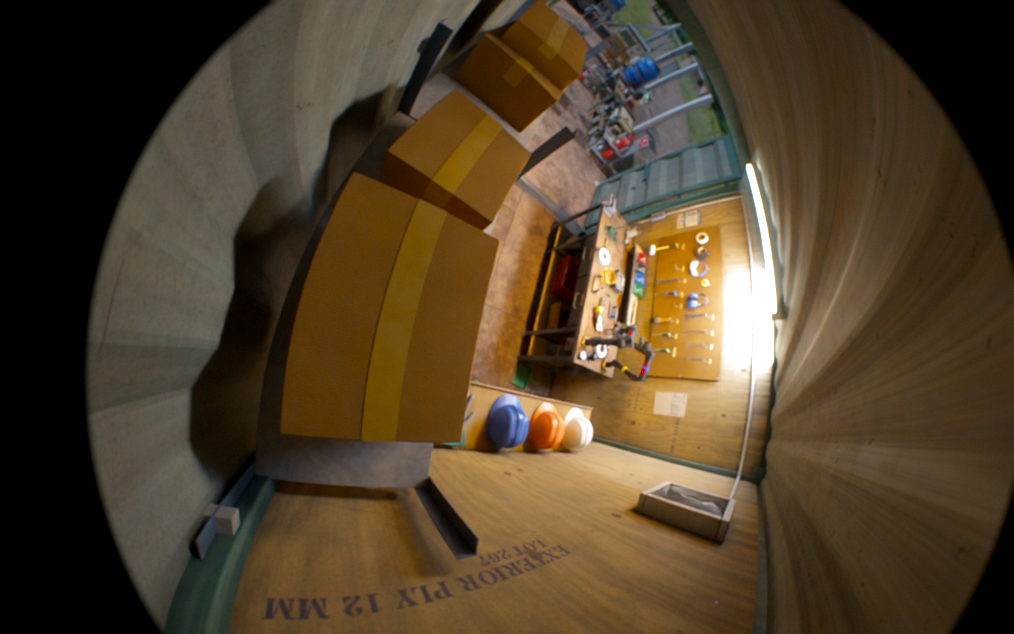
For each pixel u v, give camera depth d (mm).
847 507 143
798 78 103
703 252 1997
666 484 887
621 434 2271
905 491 65
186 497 82
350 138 303
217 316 130
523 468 1020
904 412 94
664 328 2168
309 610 138
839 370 247
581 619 265
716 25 278
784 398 822
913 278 67
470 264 359
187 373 102
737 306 1729
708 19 314
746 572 380
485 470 876
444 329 341
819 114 112
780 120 258
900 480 75
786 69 132
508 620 243
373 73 185
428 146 311
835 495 181
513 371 2684
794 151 284
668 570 407
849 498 144
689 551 488
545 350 2741
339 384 244
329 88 116
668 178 2514
